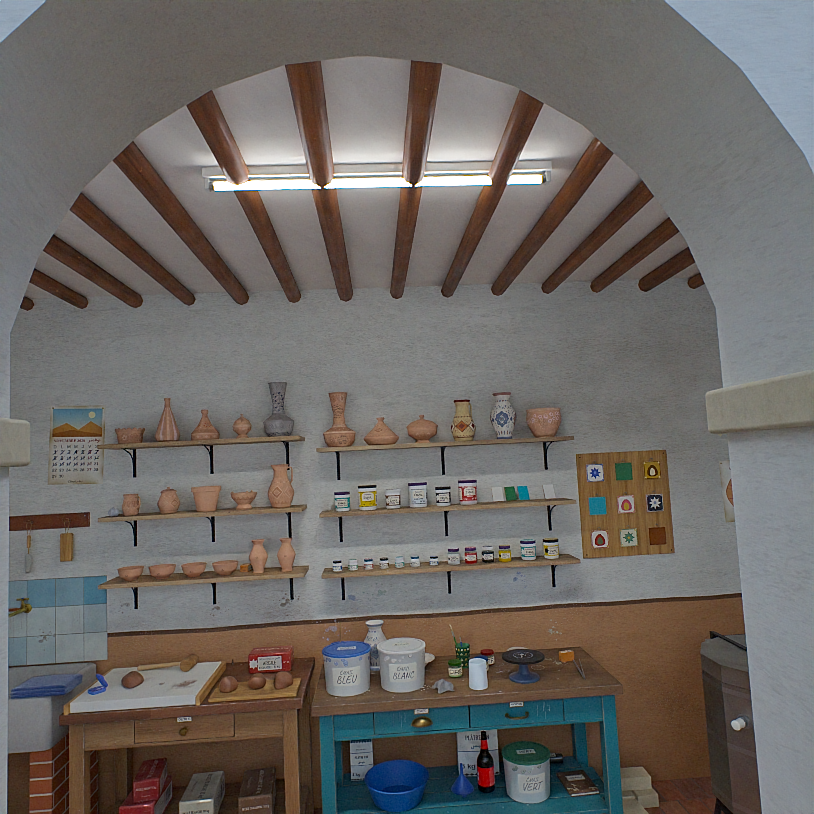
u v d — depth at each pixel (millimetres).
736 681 2692
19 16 663
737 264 876
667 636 3514
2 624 874
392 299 3595
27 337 3460
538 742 3423
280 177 2096
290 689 2874
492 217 2625
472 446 3546
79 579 3351
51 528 3361
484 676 2917
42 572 3355
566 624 3488
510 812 2880
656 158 915
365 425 3522
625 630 3503
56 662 3308
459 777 3097
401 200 2297
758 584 908
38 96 745
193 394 3483
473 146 2017
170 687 2895
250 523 3439
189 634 3370
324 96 1644
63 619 3329
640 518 3552
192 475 3444
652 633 3511
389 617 3437
